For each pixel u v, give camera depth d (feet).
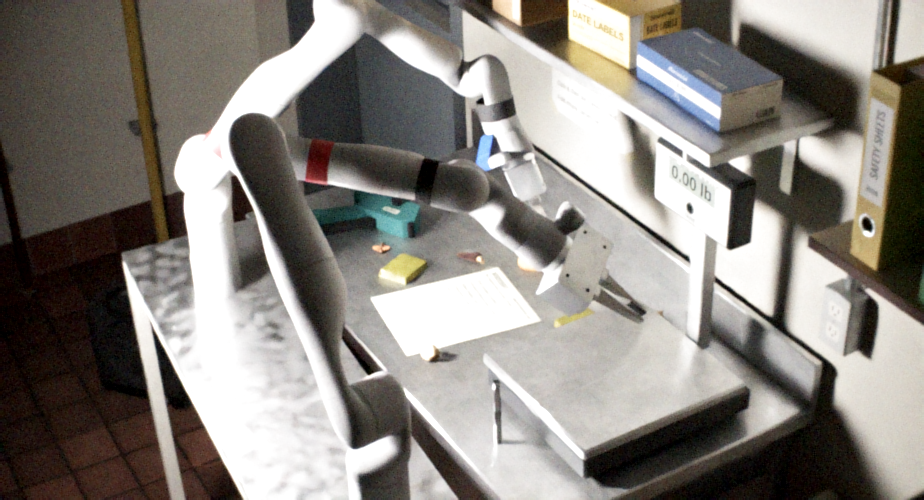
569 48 8.222
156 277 9.461
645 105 7.549
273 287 9.308
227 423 8.094
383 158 6.707
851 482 8.216
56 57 14.275
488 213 6.918
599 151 9.731
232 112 8.500
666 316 9.079
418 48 8.471
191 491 12.165
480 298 9.329
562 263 6.889
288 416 8.136
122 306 12.934
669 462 7.852
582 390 8.001
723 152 7.093
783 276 8.268
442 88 13.090
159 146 15.389
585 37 8.189
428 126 13.612
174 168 15.613
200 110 15.446
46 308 14.714
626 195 9.588
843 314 7.618
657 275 9.296
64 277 15.231
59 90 14.464
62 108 14.576
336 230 10.012
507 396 8.249
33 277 15.252
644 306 8.695
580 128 9.866
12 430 12.937
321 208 10.421
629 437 7.673
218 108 15.550
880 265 6.349
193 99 15.338
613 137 9.505
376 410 6.520
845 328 7.636
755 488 9.190
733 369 8.564
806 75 7.539
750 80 7.257
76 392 13.437
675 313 9.103
